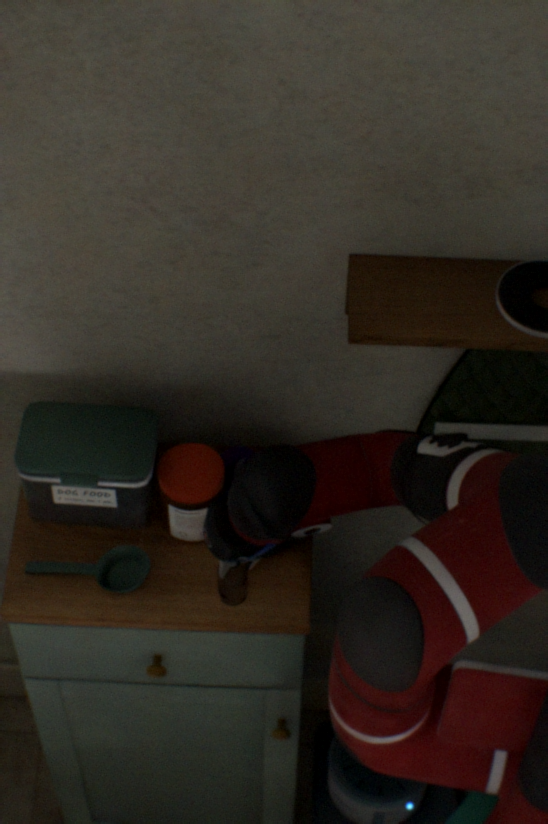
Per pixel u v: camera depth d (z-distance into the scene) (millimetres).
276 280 1881
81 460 1934
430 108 1649
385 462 1604
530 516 1220
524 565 1216
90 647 2006
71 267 1873
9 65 1617
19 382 2060
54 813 2644
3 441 2171
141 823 2508
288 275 1873
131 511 2007
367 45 1582
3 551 2410
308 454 1609
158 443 2124
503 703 1409
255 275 1875
